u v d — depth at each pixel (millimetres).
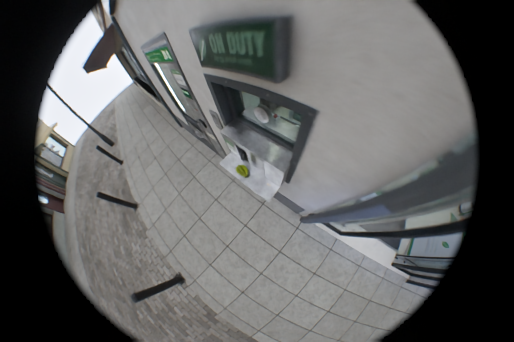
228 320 927
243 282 1259
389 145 259
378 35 117
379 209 351
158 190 2031
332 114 340
